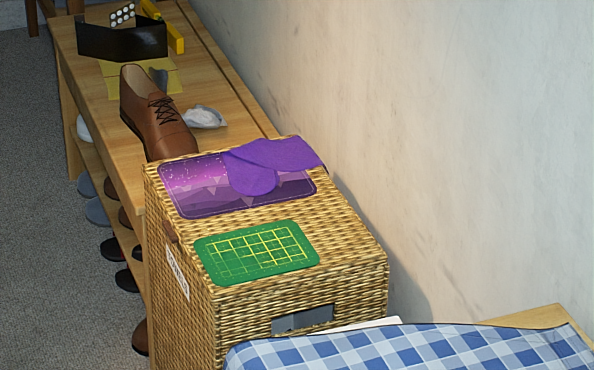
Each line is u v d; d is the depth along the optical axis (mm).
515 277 1776
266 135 2603
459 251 1937
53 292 2883
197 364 2170
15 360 2693
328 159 2426
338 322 2095
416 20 1927
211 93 2736
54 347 2729
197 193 2190
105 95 2723
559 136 1588
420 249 2080
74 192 3214
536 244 1699
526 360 1514
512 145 1711
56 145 3395
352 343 1534
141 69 2618
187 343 2212
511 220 1755
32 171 3290
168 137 2475
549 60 1577
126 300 2863
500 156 1750
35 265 2964
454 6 1797
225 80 2784
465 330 1561
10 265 2963
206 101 2708
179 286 2182
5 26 3932
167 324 2342
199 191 2195
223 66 2836
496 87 1723
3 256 2991
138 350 2712
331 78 2326
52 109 3550
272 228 2107
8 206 3159
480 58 1751
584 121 1526
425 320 2117
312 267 2026
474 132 1812
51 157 3347
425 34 1906
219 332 2009
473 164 1835
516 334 1555
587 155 1534
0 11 3900
